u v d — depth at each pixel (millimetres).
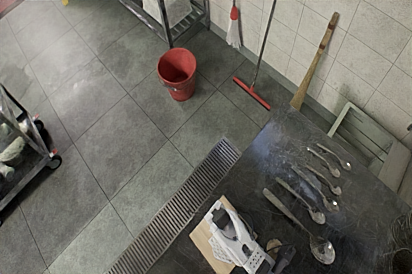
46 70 2226
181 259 708
